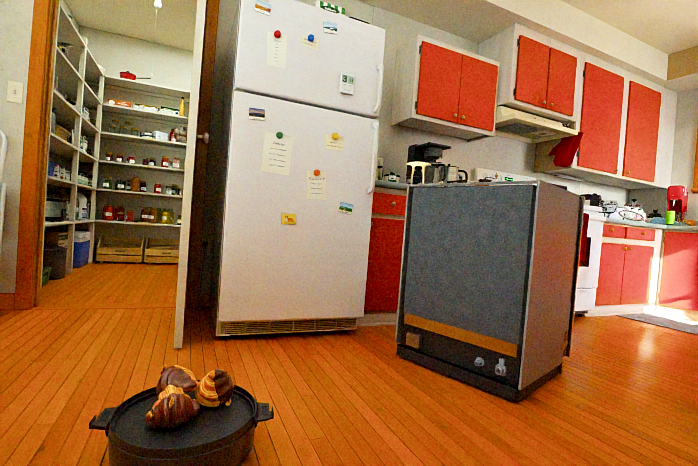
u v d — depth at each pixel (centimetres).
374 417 117.0
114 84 401.3
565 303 160.5
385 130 286.9
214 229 228.1
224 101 218.8
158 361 147.0
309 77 179.9
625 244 317.3
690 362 196.0
